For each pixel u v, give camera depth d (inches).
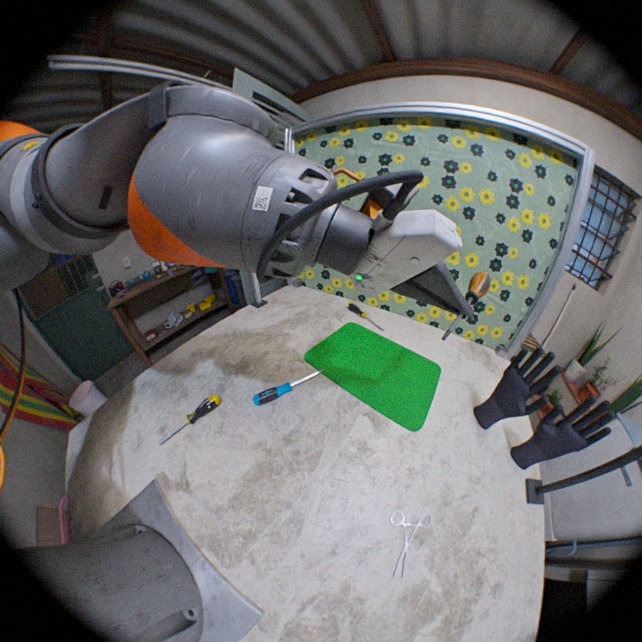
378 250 3.89
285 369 16.51
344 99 21.83
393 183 2.03
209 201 2.45
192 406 11.24
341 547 4.02
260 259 3.33
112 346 36.37
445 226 2.71
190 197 2.25
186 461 7.06
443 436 9.99
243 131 2.10
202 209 2.51
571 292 14.29
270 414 12.19
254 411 12.21
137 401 9.42
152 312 54.18
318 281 32.08
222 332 20.87
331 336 21.09
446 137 9.19
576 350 15.74
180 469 6.34
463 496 5.35
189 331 67.35
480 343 19.88
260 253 3.49
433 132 9.58
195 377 14.04
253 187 2.49
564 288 16.01
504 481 4.84
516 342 14.73
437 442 9.66
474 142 7.69
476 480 5.99
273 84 17.92
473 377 14.92
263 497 6.53
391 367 16.90
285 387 13.76
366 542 4.21
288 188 2.65
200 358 16.40
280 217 3.00
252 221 2.86
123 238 31.01
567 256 6.00
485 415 9.58
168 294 60.19
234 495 6.17
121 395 9.01
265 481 7.53
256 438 10.22
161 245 2.99
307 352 18.56
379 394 14.12
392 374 16.09
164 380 12.68
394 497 6.66
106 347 33.44
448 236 2.67
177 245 3.08
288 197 2.74
